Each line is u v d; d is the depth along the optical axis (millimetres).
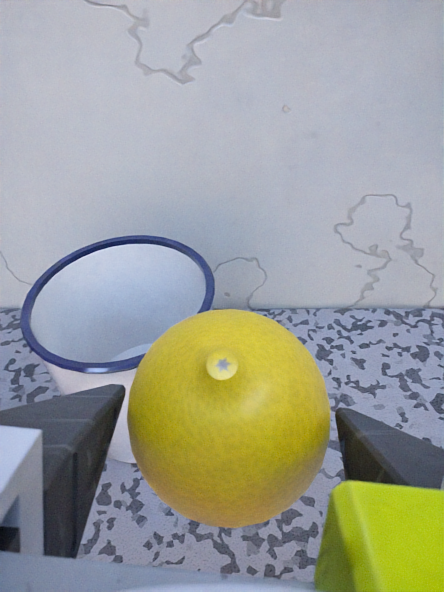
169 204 279
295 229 284
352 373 279
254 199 272
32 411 103
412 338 293
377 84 226
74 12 216
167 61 226
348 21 209
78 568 55
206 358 106
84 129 252
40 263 318
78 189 277
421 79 223
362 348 291
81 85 237
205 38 218
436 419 254
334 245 289
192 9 211
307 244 290
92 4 213
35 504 71
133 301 280
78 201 283
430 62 217
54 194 281
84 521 102
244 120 242
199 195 273
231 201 274
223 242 294
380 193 263
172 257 253
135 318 289
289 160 255
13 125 254
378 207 269
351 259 295
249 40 217
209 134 249
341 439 127
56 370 206
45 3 214
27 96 243
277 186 266
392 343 292
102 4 212
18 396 287
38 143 260
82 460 95
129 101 240
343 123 239
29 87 240
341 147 248
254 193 270
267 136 247
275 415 106
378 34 212
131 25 217
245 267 306
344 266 299
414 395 265
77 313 263
